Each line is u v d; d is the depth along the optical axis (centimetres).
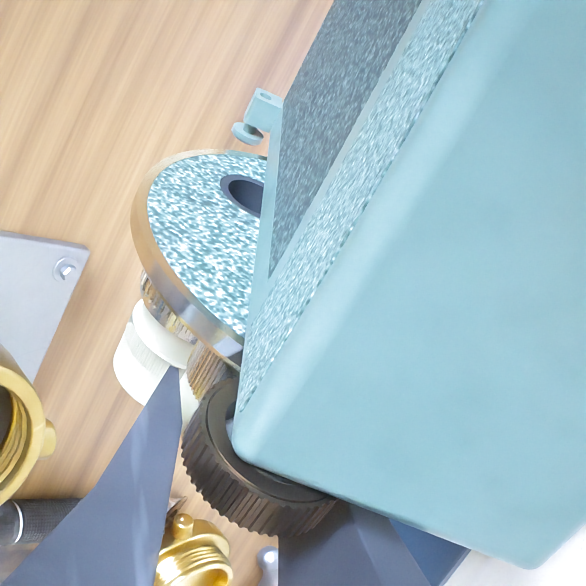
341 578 12.3
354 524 12.3
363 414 10.1
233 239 15.1
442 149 7.7
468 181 7.9
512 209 8.0
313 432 10.4
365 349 9.5
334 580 12.4
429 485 10.7
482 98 7.3
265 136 41.3
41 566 9.1
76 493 51.1
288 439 10.6
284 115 17.2
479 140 7.6
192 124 38.4
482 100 7.3
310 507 11.1
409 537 73.1
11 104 32.8
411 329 9.2
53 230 38.1
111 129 36.3
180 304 13.5
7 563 51.8
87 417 47.4
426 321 9.1
